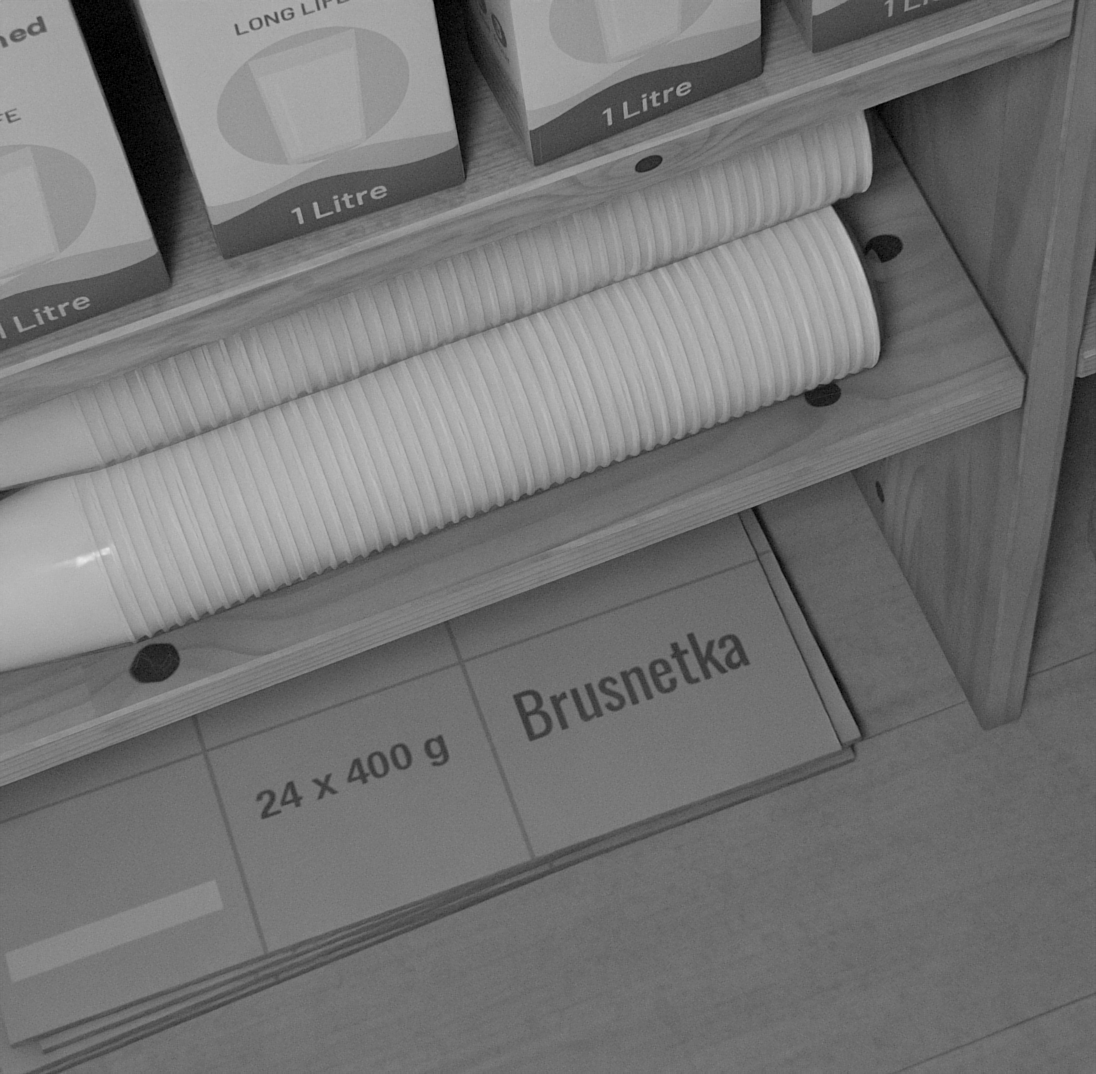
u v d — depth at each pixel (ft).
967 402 3.919
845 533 5.216
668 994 4.783
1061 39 3.309
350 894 4.799
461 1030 4.783
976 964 4.761
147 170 3.176
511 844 4.820
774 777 4.862
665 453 3.911
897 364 3.952
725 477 3.882
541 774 4.883
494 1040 4.768
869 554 5.188
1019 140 3.596
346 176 3.037
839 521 5.230
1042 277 3.708
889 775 4.955
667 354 3.712
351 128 2.969
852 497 5.254
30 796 4.950
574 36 2.957
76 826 4.912
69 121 2.788
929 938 4.793
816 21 3.120
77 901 4.838
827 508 5.247
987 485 4.352
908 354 3.959
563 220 3.589
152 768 4.957
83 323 3.073
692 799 4.833
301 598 3.843
